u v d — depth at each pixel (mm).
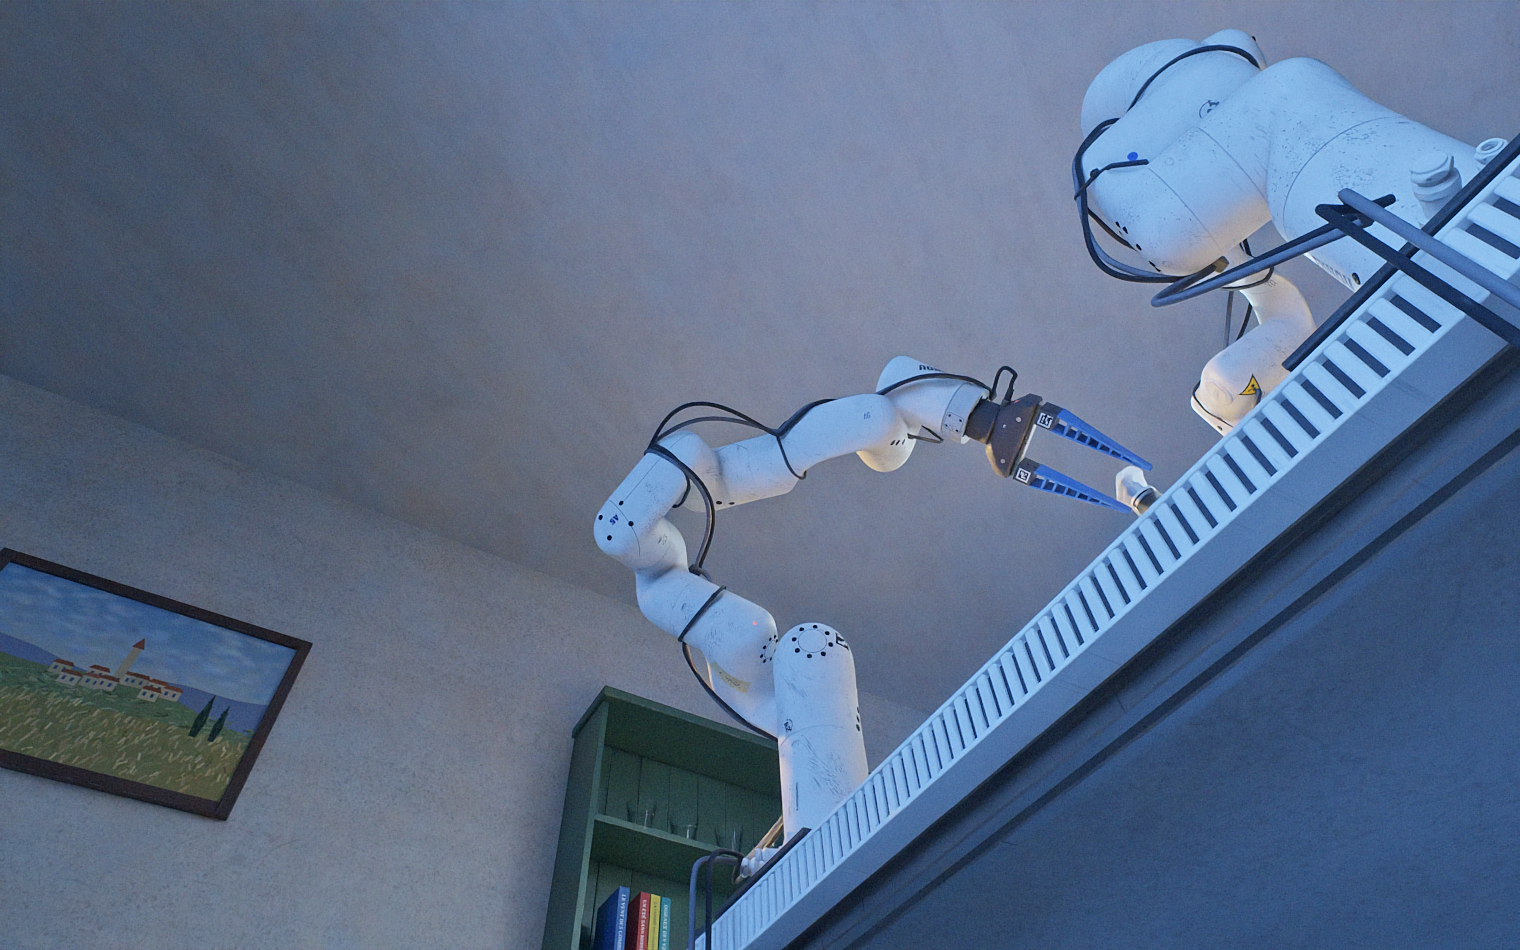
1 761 1666
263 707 2009
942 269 2154
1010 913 721
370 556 2487
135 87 1858
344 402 2368
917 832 593
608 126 1926
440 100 1886
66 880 1607
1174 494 458
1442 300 362
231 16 1777
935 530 2703
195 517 2286
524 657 2512
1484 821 642
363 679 2202
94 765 1751
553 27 1800
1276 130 587
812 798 847
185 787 1807
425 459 2495
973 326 2256
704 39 1819
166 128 1912
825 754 882
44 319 2196
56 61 1824
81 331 2219
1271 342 1029
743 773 2502
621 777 2356
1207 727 563
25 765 1681
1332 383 395
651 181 2004
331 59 1831
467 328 2233
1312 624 442
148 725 1856
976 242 2111
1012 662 530
